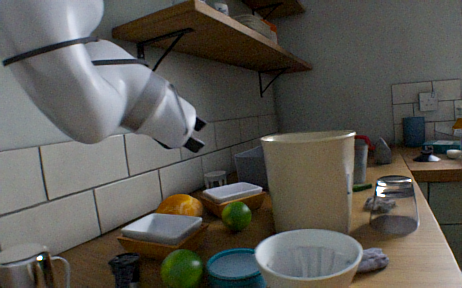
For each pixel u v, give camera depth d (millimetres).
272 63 1183
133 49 662
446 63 1197
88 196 520
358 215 529
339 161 415
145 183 666
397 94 1310
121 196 597
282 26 1533
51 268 278
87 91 238
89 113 250
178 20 547
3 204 372
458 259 778
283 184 438
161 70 754
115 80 281
